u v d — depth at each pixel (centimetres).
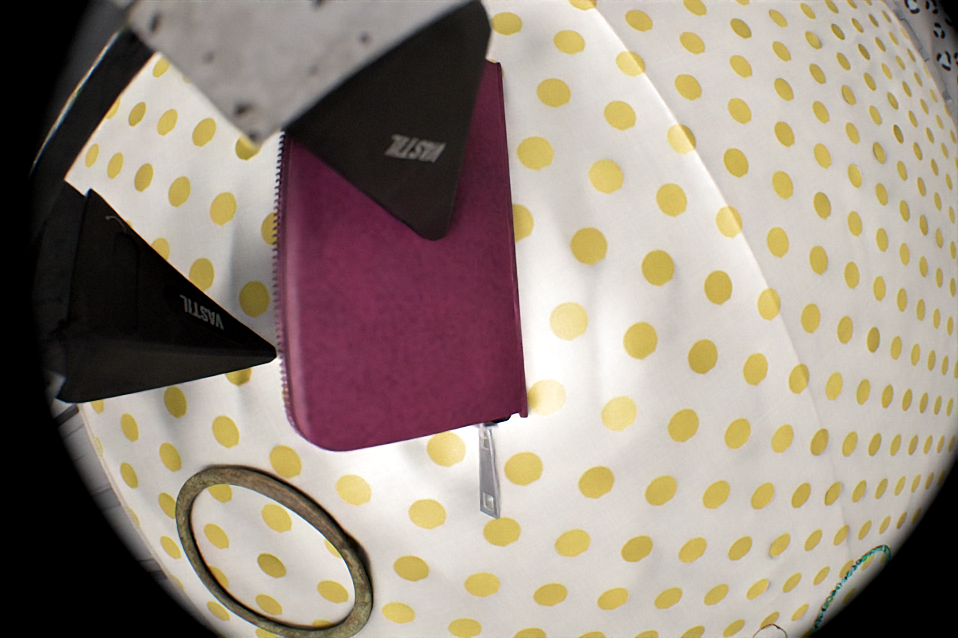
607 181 14.1
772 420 13.3
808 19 17.3
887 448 13.6
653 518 12.3
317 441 6.7
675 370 13.3
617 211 14.0
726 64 15.7
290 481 11.3
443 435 12.2
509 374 10.6
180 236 12.3
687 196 14.4
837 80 16.7
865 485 13.1
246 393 11.7
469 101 6.0
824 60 16.8
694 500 12.5
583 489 12.3
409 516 11.6
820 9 17.7
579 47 15.0
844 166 15.7
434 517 11.7
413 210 7.8
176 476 10.6
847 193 15.4
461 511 11.8
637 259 13.8
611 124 14.5
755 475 12.8
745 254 14.2
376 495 11.6
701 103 15.1
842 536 12.6
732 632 11.4
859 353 14.2
